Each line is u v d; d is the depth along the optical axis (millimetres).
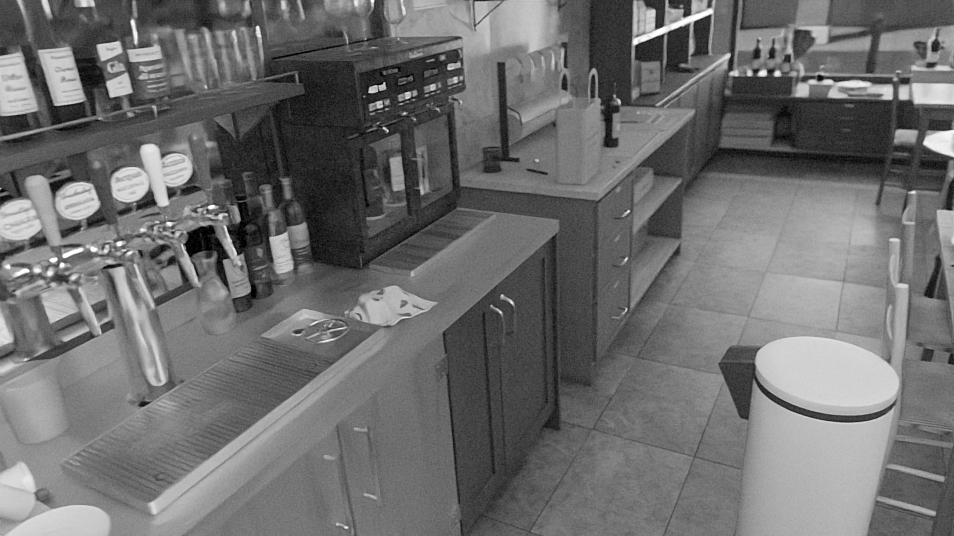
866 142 5730
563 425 2807
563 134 2721
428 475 1901
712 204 5125
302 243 2060
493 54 3172
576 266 2854
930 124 5468
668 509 2350
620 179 2897
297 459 1407
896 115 4932
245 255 1902
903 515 2262
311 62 1892
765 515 1939
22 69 1297
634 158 3079
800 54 6110
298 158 2051
